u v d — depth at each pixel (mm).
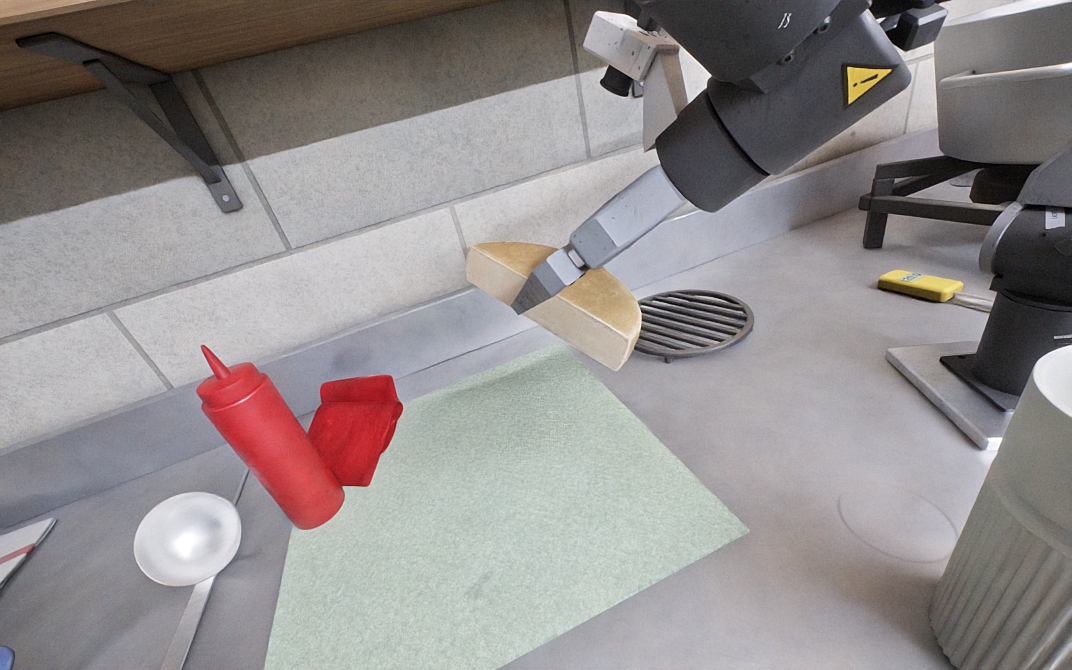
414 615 319
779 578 285
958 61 492
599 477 390
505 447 455
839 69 148
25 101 403
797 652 248
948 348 413
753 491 345
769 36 137
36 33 277
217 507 426
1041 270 306
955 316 471
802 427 389
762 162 179
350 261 579
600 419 458
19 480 534
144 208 484
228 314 557
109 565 446
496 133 574
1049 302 308
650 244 697
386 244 586
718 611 276
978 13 575
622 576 307
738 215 731
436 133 550
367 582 352
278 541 419
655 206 198
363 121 519
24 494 542
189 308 539
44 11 257
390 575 353
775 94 161
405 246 595
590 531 345
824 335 497
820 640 251
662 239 700
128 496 547
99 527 506
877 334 476
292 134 501
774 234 775
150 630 365
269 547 415
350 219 558
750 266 697
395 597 335
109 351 530
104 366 535
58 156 444
